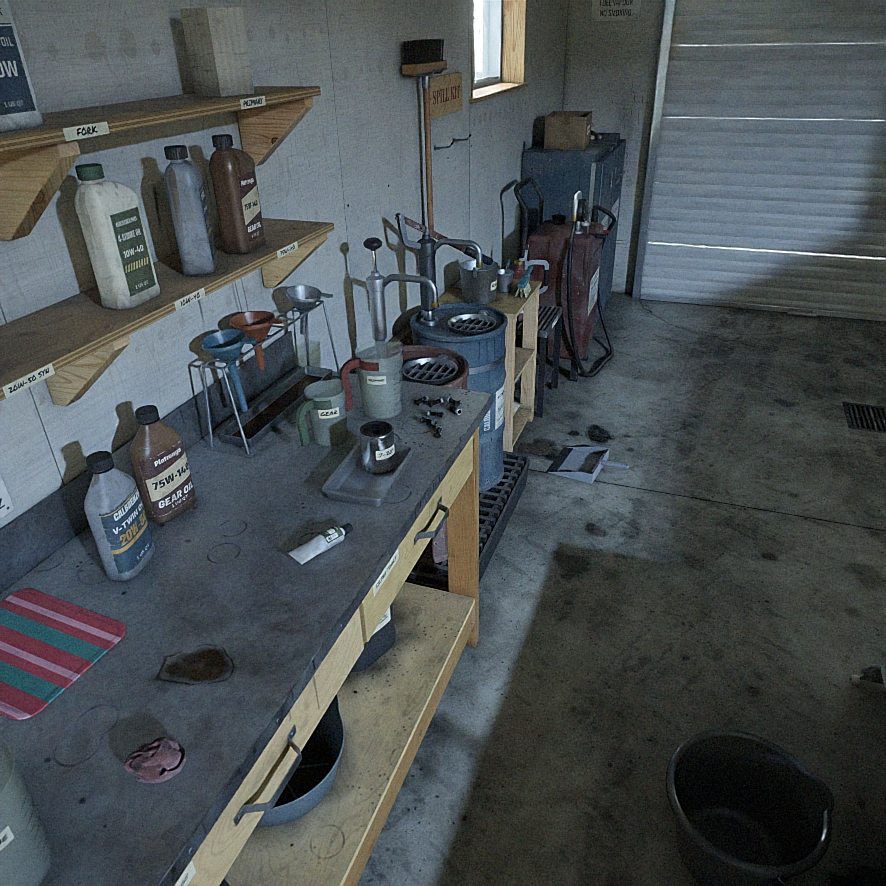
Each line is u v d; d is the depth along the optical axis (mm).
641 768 1925
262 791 1055
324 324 2203
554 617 2420
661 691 2144
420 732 1859
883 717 2048
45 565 1318
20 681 1079
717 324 4700
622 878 1679
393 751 1740
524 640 2333
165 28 1414
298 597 1229
